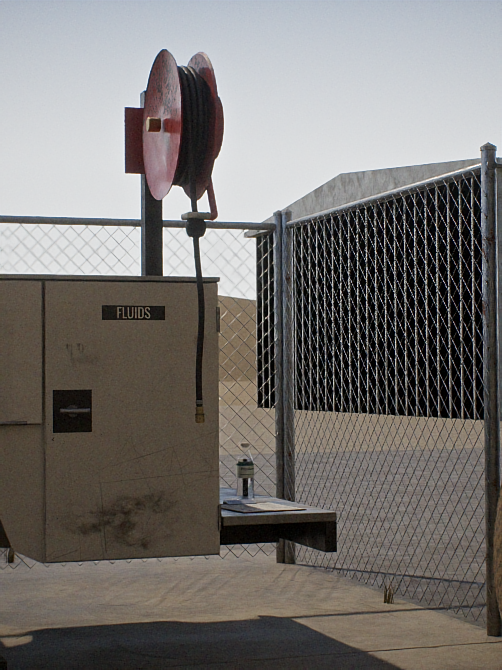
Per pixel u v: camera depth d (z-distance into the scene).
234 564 7.666
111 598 6.519
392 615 5.997
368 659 5.071
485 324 5.540
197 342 4.276
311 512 4.646
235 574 7.278
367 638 5.476
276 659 5.084
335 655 5.148
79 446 4.371
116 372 4.415
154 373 4.454
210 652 5.223
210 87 4.318
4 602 6.427
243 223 7.705
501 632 5.510
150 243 4.746
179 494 4.467
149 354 4.451
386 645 5.331
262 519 4.577
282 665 4.977
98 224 7.455
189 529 4.474
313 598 6.472
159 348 4.461
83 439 4.376
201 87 4.328
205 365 4.507
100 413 4.395
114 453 4.405
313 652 5.207
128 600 6.457
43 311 4.373
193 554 4.476
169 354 4.471
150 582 7.018
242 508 4.755
